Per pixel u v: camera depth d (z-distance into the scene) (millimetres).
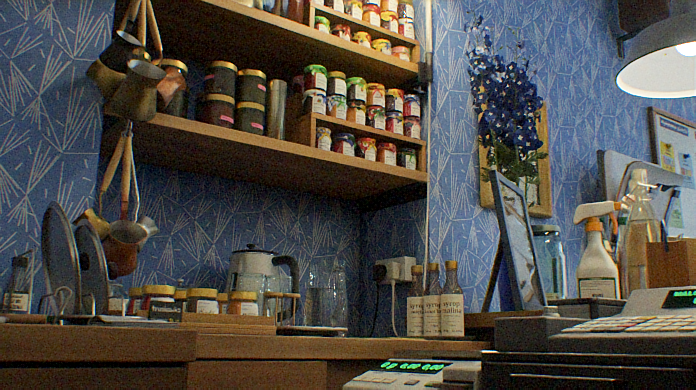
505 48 2193
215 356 1095
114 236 1261
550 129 2262
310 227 1996
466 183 1967
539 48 2307
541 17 2348
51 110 1299
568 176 2276
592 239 1384
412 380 1091
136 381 771
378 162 1765
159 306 1072
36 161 1266
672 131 2740
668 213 2407
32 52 1297
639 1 2508
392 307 1830
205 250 1783
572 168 2298
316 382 1202
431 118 1927
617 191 2289
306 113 1708
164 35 1707
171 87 1370
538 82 2269
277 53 1800
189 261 1751
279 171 1773
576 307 1024
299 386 1180
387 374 1176
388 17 1946
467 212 1947
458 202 1932
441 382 1047
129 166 1286
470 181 1979
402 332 1871
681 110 2847
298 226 1971
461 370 997
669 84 1564
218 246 1807
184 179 1783
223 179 1852
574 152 2322
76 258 974
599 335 856
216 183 1837
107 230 1246
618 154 2338
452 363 1122
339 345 1243
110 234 1203
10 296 1072
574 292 2182
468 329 1645
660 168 2306
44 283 1237
